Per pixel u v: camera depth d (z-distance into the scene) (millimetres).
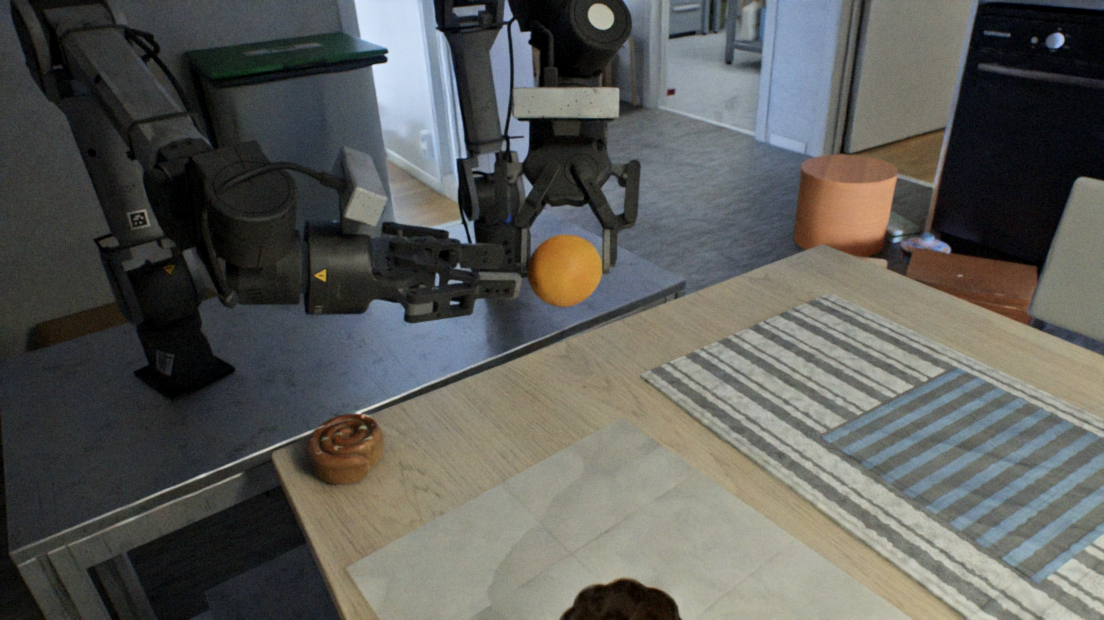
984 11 2276
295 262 553
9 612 1477
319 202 2022
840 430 703
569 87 620
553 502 644
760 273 1008
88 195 2103
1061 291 1095
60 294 2162
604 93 618
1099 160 2130
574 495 650
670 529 610
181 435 808
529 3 689
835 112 3600
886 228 2729
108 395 882
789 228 2957
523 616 543
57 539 688
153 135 591
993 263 2362
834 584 555
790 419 723
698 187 3412
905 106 3791
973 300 2228
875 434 696
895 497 625
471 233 1264
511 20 967
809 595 548
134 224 799
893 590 548
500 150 1049
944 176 2543
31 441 811
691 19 6849
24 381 918
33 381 917
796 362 809
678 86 5197
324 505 654
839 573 564
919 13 3563
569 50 648
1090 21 2049
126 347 980
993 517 599
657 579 567
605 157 687
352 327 999
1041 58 2180
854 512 613
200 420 830
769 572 568
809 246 2757
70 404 869
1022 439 680
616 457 692
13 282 2086
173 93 2119
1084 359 796
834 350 827
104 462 773
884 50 3541
